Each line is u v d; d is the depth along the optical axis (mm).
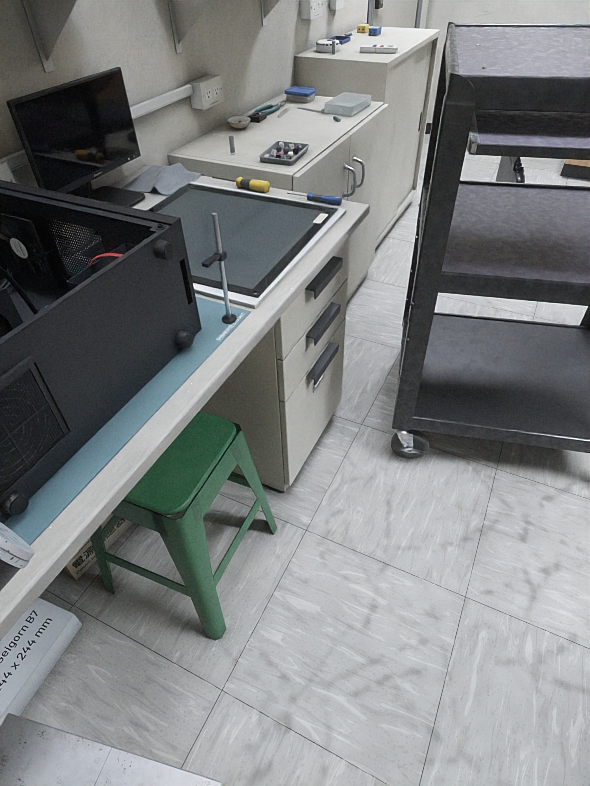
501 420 1438
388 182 2386
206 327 871
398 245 2612
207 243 1080
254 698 1110
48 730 671
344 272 1330
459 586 1285
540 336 1716
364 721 1074
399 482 1523
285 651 1179
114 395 707
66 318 589
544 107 860
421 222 1302
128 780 630
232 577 1314
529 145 867
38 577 547
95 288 616
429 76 2533
